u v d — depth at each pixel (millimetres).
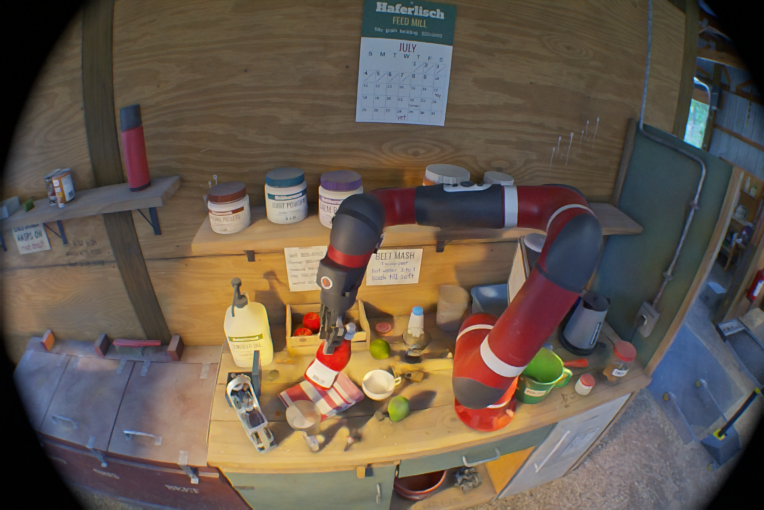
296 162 1062
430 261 1354
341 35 885
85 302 1119
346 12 849
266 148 1018
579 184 1305
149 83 808
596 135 1202
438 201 721
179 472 916
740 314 2770
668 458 1552
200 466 887
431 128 1089
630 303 1301
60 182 737
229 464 827
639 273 1246
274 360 1193
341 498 1052
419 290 1415
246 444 886
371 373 1127
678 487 1334
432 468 1021
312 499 1027
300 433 950
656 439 1711
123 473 934
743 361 1332
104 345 1186
